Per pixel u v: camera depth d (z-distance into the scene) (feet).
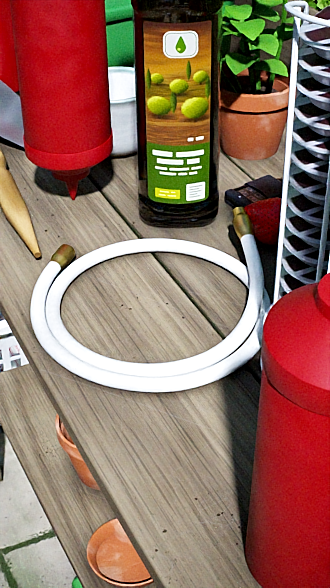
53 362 2.151
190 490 1.833
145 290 2.367
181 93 2.294
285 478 1.393
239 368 2.123
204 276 2.411
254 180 2.716
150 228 2.597
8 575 4.745
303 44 1.693
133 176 2.831
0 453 5.470
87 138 2.466
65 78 2.330
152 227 2.601
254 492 1.527
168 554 1.705
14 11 2.264
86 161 2.506
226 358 2.099
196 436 1.953
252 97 2.699
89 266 2.426
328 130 1.631
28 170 2.876
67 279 2.358
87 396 2.057
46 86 2.347
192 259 2.473
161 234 2.572
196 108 2.330
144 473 1.872
